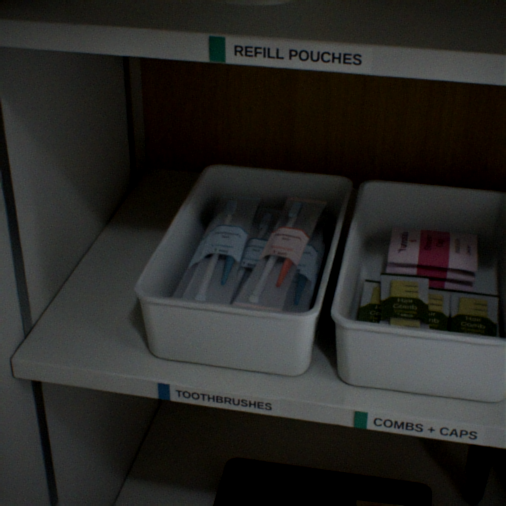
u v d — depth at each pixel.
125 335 0.818
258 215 0.935
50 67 0.811
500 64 0.578
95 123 0.934
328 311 0.852
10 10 0.652
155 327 0.766
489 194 0.910
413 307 0.793
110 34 0.623
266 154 1.076
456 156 1.027
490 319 0.800
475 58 0.579
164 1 0.673
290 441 1.220
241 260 0.846
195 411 1.271
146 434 1.231
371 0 0.678
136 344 0.807
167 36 0.615
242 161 1.087
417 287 0.827
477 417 0.726
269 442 1.218
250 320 0.740
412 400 0.743
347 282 0.797
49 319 0.839
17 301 0.794
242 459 1.156
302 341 0.743
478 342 0.701
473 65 0.582
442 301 0.827
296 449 1.207
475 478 1.095
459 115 1.004
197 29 0.615
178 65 1.045
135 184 1.076
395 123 1.024
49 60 0.808
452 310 0.819
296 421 1.255
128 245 0.955
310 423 1.251
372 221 0.946
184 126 1.080
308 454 1.199
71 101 0.866
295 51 0.601
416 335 0.709
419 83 0.996
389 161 1.047
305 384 0.761
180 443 1.216
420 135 1.024
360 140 1.042
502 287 0.867
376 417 0.734
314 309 0.732
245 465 1.157
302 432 1.236
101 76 0.936
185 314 0.751
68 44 0.633
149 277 0.782
